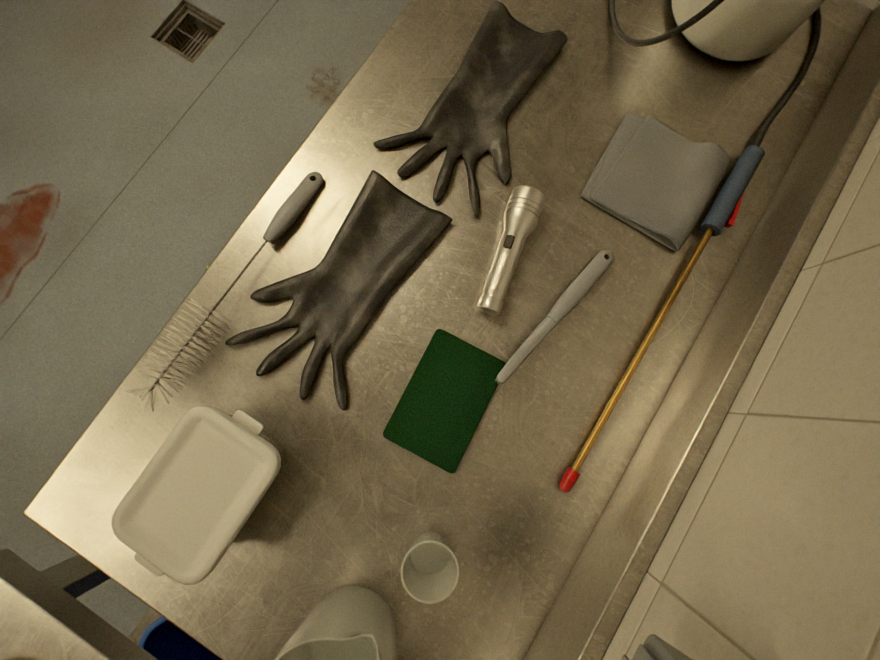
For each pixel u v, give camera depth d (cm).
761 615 30.1
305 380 54.1
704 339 54.8
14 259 147.2
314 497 53.1
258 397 54.9
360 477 53.5
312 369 54.3
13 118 155.7
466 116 61.4
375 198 58.2
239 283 57.3
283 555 52.0
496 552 52.4
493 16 62.7
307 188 58.0
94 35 161.7
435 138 60.2
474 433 54.6
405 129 61.3
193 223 150.3
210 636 50.4
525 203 55.1
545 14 64.7
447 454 53.5
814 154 56.4
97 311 144.8
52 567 58.3
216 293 57.0
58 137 154.8
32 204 150.4
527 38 63.7
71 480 53.0
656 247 59.0
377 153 60.6
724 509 38.7
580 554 52.3
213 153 154.7
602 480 53.9
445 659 50.4
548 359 56.3
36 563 131.9
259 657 50.1
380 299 55.9
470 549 52.4
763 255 53.5
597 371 56.1
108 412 54.3
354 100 61.9
